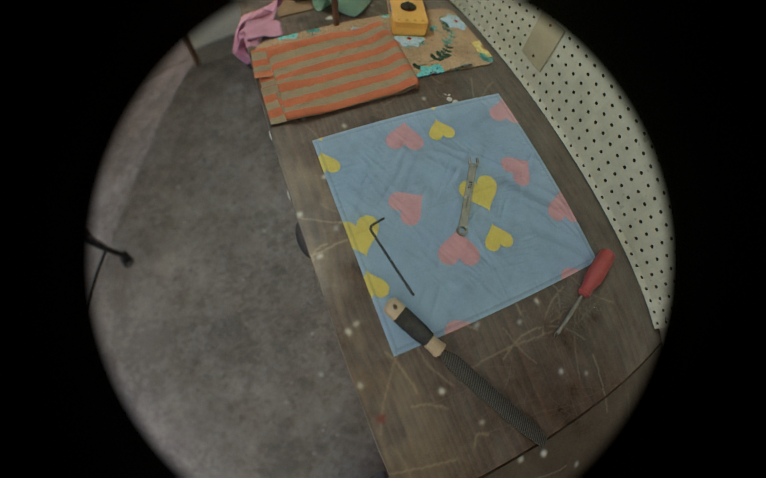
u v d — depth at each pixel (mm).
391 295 416
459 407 381
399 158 480
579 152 485
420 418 374
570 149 503
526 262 443
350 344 396
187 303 1259
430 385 387
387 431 367
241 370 1198
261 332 1248
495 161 491
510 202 471
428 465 357
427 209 458
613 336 419
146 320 1222
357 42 542
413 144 490
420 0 560
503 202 470
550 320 421
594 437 373
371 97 501
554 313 425
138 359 1168
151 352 1184
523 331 414
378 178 468
